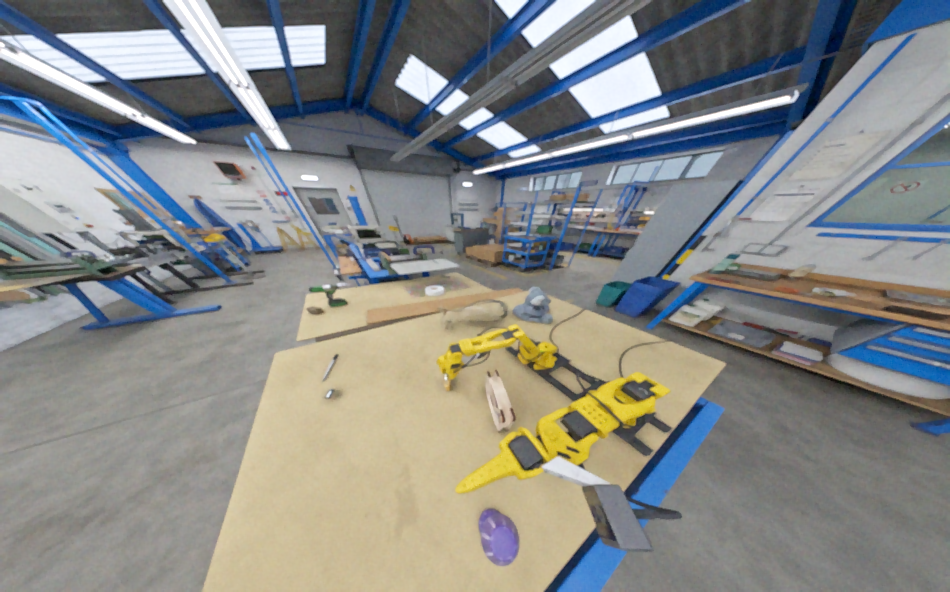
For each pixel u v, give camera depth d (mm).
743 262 1733
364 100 4201
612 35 2230
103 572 655
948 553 705
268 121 2837
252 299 2615
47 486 855
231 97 3082
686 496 841
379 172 5625
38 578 644
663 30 1967
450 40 2628
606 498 164
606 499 164
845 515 792
